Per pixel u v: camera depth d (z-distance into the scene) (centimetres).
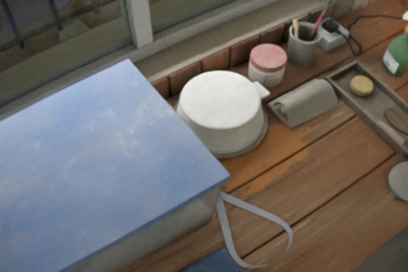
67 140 77.0
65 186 71.9
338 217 94.1
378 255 160.1
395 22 130.3
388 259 159.0
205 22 111.6
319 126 107.5
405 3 136.3
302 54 113.1
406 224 92.8
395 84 115.6
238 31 114.8
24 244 65.9
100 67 102.2
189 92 100.3
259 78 111.5
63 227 67.8
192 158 75.1
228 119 96.2
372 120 105.6
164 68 107.3
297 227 92.9
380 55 121.7
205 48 111.1
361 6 133.3
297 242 91.0
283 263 88.4
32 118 79.6
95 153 75.5
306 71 117.5
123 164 74.4
